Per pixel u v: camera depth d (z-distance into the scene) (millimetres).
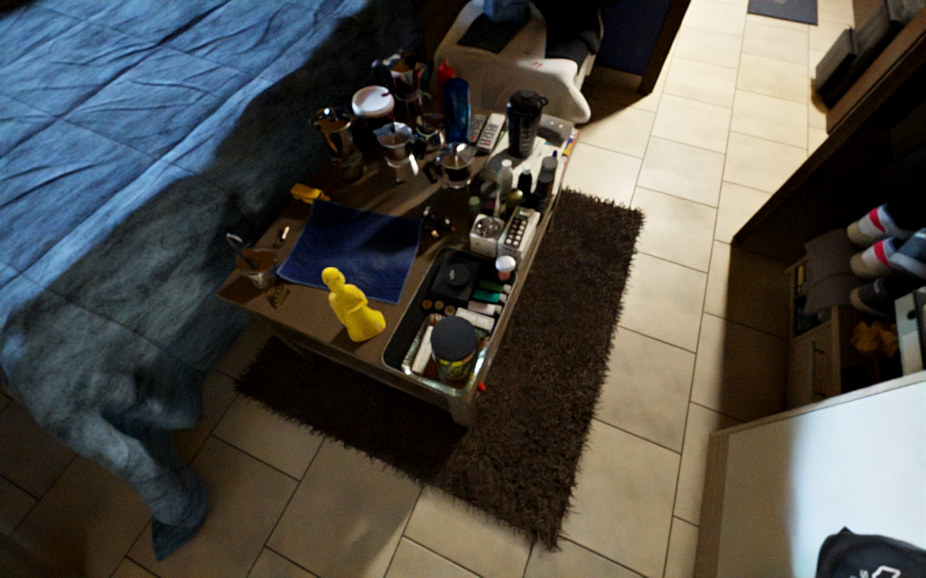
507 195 1018
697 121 1934
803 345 1259
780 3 2438
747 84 2068
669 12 1706
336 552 1093
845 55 1803
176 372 1084
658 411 1264
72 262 889
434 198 1134
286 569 1076
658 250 1567
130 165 1058
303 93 1231
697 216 1647
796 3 2435
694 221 1634
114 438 925
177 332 1047
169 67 1270
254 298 984
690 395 1289
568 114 1475
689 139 1873
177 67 1270
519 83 1408
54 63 1294
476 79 1469
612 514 1127
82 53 1320
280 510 1146
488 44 1422
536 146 1197
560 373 1314
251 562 1085
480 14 1513
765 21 2357
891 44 1624
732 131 1898
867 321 1128
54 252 921
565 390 1287
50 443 1247
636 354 1358
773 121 1925
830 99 1937
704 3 2468
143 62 1287
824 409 813
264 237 1076
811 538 735
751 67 2139
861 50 1782
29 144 1103
